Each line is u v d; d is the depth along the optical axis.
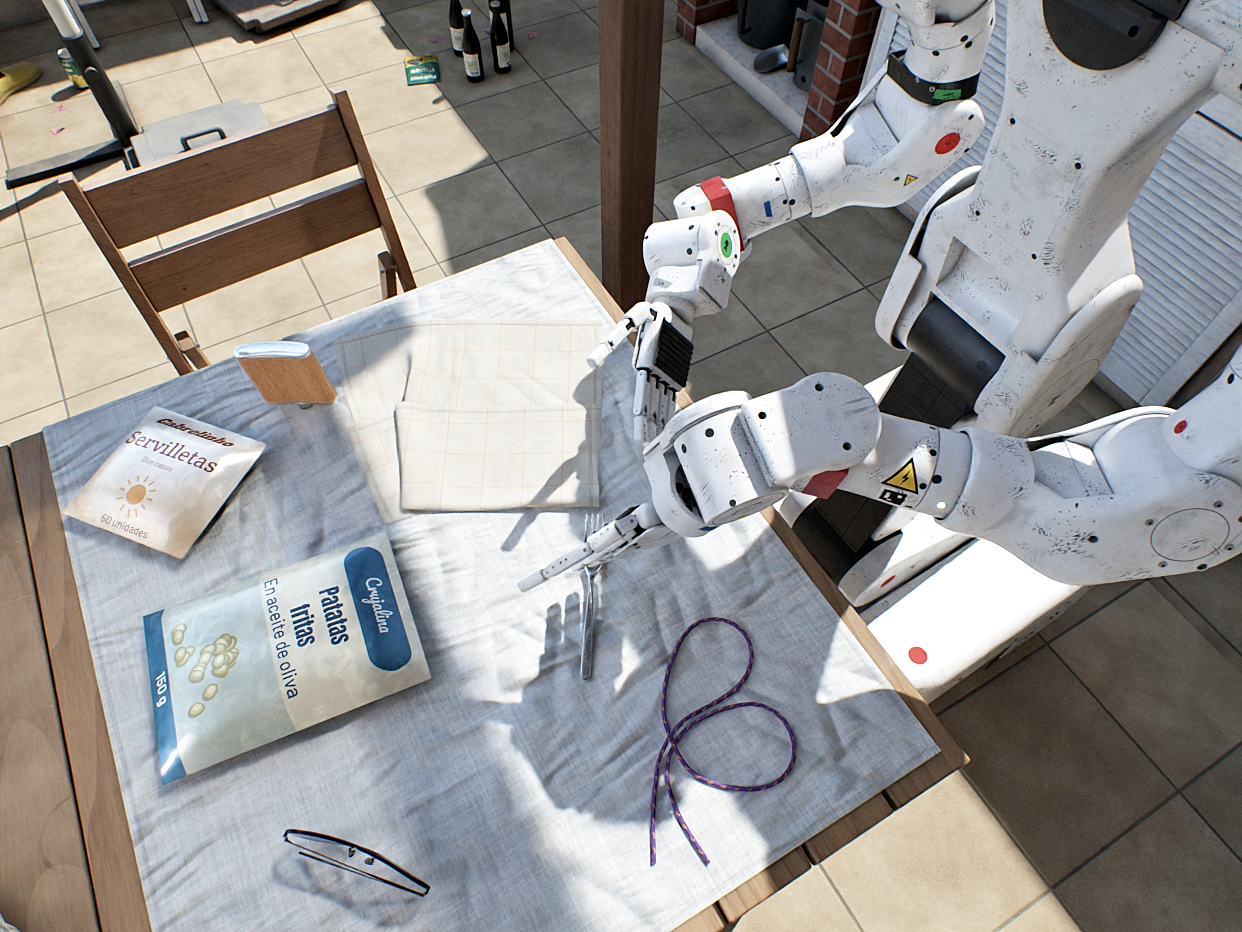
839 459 0.648
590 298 1.182
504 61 2.758
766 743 0.834
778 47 2.708
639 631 0.900
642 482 1.008
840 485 0.707
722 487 0.663
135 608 0.912
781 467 0.644
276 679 0.819
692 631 0.901
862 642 0.897
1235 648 1.670
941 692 1.340
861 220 2.390
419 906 0.751
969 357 0.938
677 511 0.718
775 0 2.599
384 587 0.895
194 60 2.829
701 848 0.776
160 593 0.922
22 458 1.024
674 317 0.963
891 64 0.960
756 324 2.159
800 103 2.592
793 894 1.417
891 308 0.991
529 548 0.956
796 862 0.775
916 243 0.947
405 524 0.973
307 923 0.743
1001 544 0.691
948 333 0.953
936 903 1.411
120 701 0.854
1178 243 1.665
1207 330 1.682
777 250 2.317
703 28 2.833
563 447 1.034
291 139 1.247
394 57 2.847
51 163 2.474
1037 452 0.697
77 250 2.299
